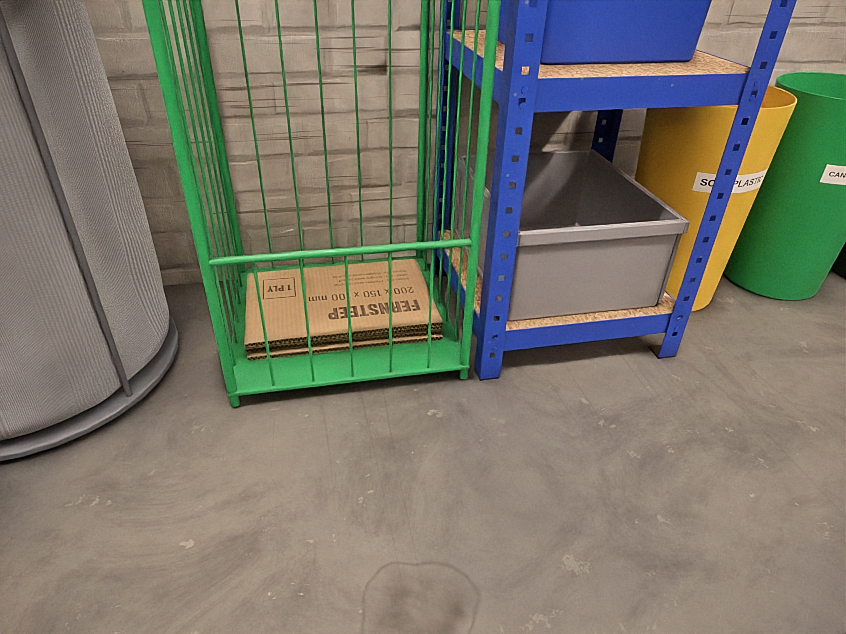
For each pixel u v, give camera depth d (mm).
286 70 1068
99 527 764
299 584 706
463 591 703
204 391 984
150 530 762
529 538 766
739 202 1071
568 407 973
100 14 964
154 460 859
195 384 998
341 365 990
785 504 820
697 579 723
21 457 858
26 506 788
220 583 705
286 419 935
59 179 759
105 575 710
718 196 934
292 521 779
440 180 1224
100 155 820
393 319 1036
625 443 909
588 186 1250
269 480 834
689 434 928
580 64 832
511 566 732
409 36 1079
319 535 762
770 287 1259
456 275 1128
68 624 660
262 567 723
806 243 1181
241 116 1098
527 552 749
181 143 704
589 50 818
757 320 1199
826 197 1120
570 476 852
